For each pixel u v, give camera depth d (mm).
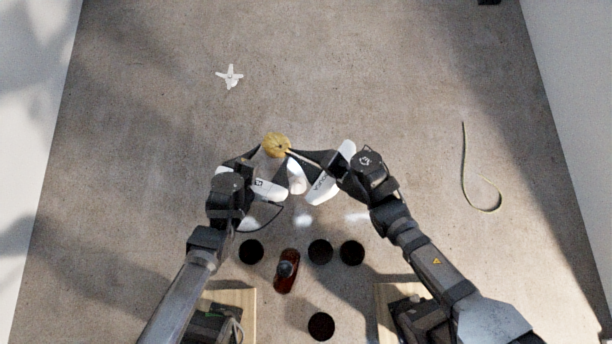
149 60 1050
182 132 972
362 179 611
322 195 698
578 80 884
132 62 1048
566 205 899
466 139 954
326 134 968
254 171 651
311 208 900
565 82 929
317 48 1061
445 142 958
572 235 874
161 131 974
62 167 941
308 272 849
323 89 1014
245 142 961
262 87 1017
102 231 884
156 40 1074
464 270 848
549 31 982
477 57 1047
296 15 1101
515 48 1056
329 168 642
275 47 1063
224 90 1015
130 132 973
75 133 973
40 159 922
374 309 821
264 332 806
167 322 469
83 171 937
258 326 811
